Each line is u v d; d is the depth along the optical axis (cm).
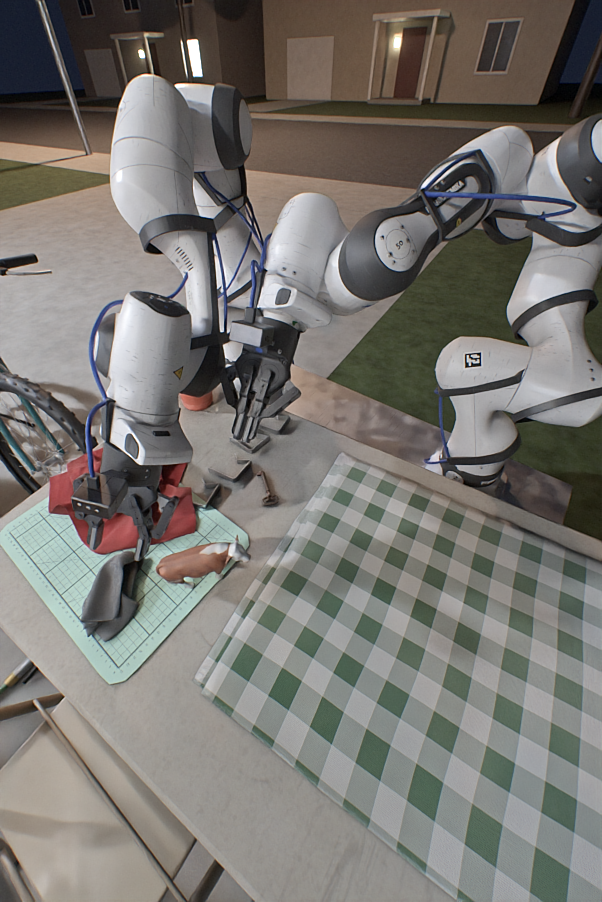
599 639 47.9
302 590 53.3
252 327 41.7
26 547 59.4
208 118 53.7
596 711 42.6
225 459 72.2
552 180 54.5
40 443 178.2
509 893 33.4
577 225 56.6
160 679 46.3
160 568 49.7
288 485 67.4
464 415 64.0
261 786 39.1
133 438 39.8
